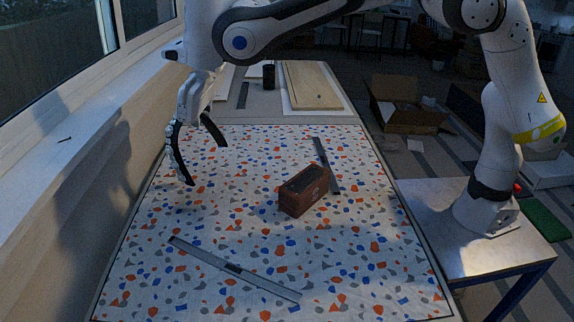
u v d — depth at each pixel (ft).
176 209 2.482
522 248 2.240
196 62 1.833
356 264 2.054
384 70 14.635
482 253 2.229
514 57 1.592
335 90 4.912
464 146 8.365
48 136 1.804
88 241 1.932
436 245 2.327
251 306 1.772
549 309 3.887
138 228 2.276
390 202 2.611
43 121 1.781
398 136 8.732
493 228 2.412
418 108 10.178
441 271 2.139
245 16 1.413
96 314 1.618
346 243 2.218
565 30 18.453
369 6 1.541
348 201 2.619
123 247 2.102
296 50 17.560
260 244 2.198
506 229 2.405
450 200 2.804
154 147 3.311
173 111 3.982
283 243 2.212
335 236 2.276
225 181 2.824
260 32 1.457
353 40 19.317
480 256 2.204
